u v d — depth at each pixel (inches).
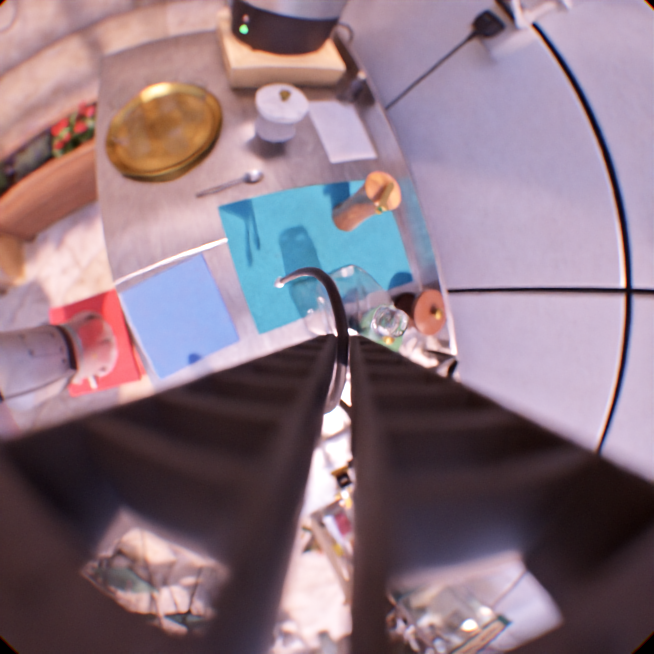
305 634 67.01
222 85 13.06
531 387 15.54
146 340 13.37
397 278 20.14
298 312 17.22
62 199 24.82
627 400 7.29
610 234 6.99
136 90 10.28
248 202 15.21
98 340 14.04
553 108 6.50
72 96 14.04
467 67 9.34
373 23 12.07
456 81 10.83
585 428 10.63
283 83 14.49
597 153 5.66
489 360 19.54
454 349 20.02
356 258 18.50
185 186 13.54
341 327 4.29
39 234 27.72
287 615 60.13
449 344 20.16
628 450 6.68
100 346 14.19
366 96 16.03
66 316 13.99
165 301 13.71
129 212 12.23
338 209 16.47
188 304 14.31
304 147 16.31
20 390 5.65
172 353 14.10
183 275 14.02
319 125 16.52
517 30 4.10
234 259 15.28
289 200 16.18
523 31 3.91
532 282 13.44
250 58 11.16
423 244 18.91
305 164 16.50
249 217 15.35
